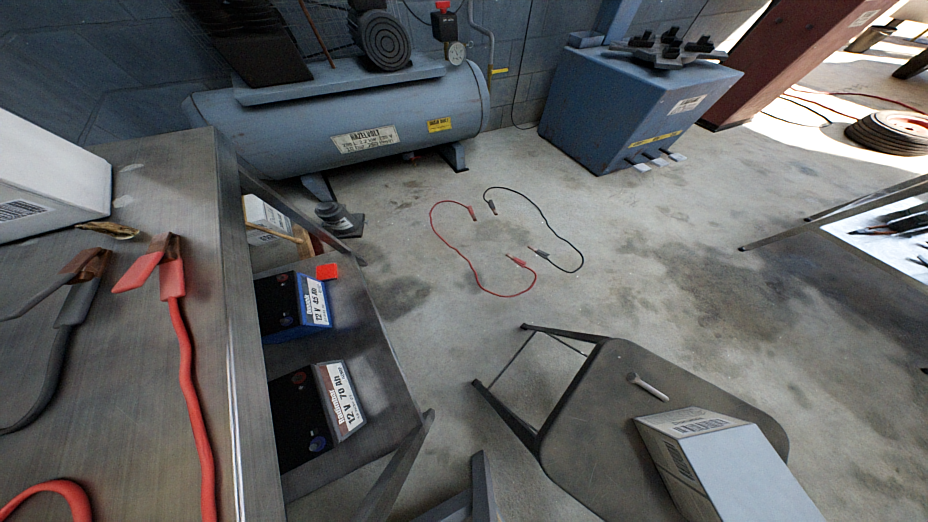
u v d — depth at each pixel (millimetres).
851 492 724
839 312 1043
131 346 231
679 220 1336
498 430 801
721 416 282
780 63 1436
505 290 1087
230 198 372
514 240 1247
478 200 1410
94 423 197
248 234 1114
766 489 226
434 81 1045
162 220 320
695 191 1471
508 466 750
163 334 237
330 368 652
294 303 674
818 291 1099
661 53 1059
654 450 285
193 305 254
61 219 299
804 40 1330
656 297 1075
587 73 1231
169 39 866
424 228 1286
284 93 863
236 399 212
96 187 328
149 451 187
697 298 1074
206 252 292
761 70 1509
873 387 882
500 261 1174
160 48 877
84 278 257
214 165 386
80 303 247
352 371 727
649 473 288
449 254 1194
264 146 958
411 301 1053
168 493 174
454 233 1269
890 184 1525
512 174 1546
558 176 1539
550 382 882
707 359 931
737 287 1107
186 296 260
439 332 979
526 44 1357
